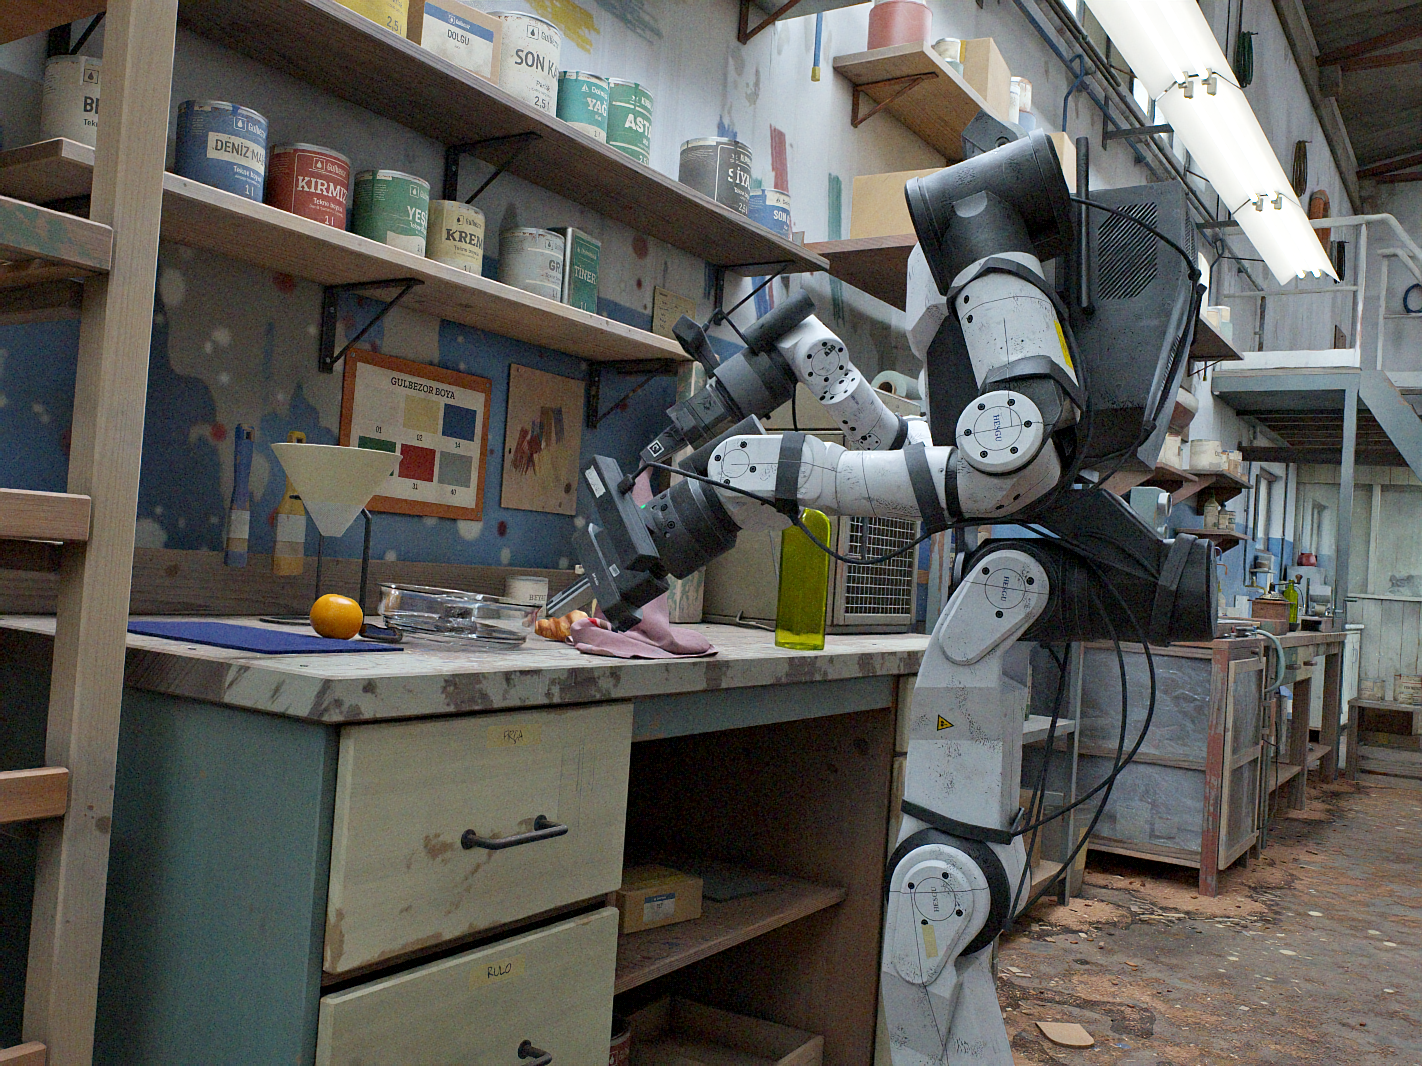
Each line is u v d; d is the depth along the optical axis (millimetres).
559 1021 1378
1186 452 7070
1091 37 5612
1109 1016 2886
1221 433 7867
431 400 2160
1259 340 8638
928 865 1379
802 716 1862
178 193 1493
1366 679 7095
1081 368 1174
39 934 1114
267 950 1134
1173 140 6884
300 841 1119
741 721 1715
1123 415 1319
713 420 1581
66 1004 1109
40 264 1117
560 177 2311
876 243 3017
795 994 2197
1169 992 3092
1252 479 8842
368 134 2030
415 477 2136
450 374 2196
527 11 2335
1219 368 7536
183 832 1211
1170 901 3986
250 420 1864
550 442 2433
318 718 1086
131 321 1134
